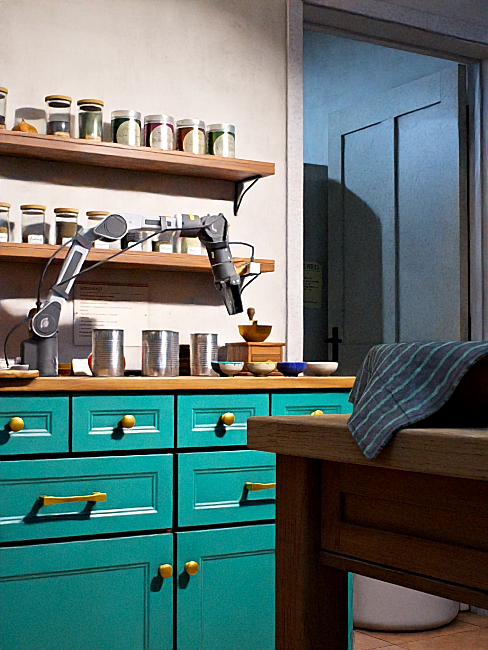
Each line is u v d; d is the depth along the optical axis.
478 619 3.689
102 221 2.450
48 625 2.298
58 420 2.322
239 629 2.557
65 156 2.723
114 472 2.389
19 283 2.736
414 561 1.161
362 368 1.312
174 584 2.474
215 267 2.560
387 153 4.255
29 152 2.671
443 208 3.932
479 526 1.087
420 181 4.081
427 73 4.311
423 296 4.049
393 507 1.207
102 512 2.373
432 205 4.012
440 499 1.128
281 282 3.173
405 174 4.168
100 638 2.362
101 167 2.871
